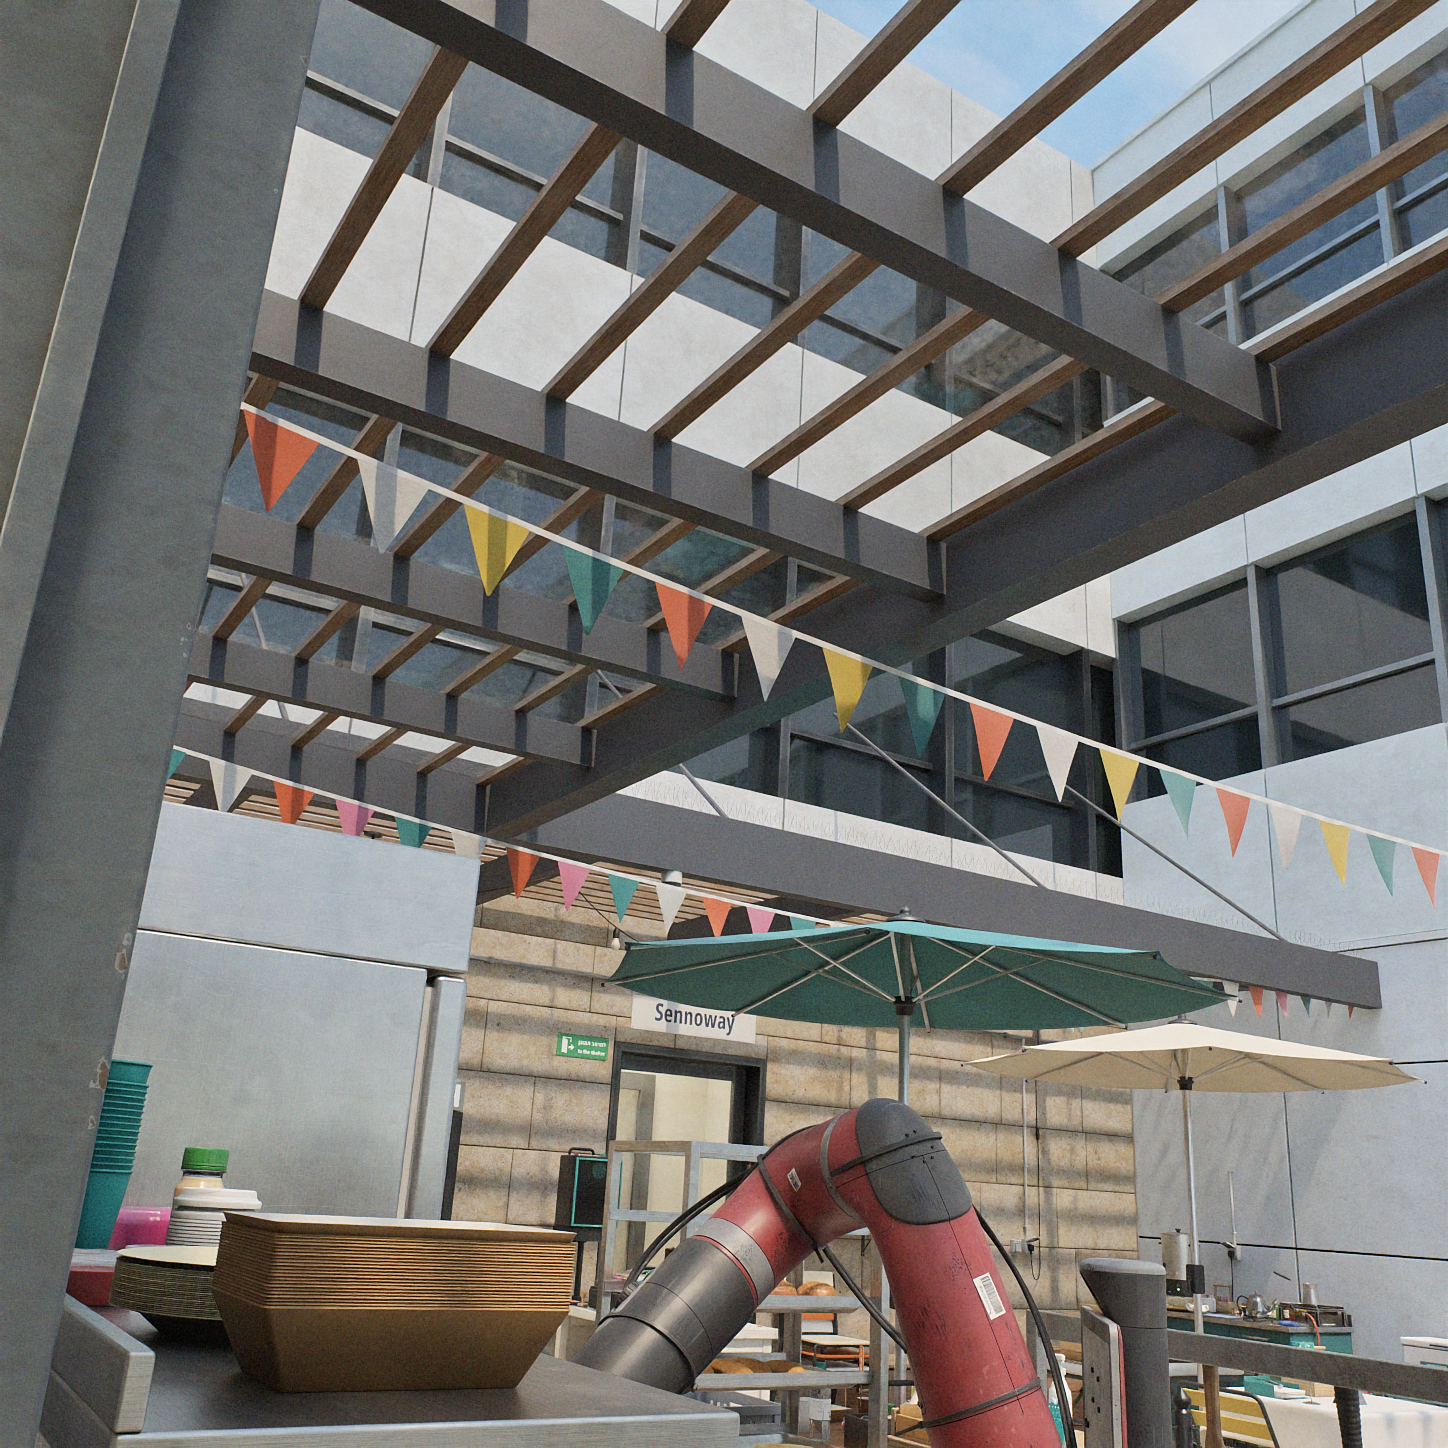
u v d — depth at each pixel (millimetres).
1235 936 8076
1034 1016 5330
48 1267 419
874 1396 3103
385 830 6600
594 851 5896
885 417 10630
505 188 9459
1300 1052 5991
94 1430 564
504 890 6830
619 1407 673
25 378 483
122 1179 1281
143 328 511
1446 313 2306
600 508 9036
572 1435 632
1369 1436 5319
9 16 513
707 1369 3034
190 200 534
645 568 9291
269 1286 646
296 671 4358
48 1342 415
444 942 1923
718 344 9873
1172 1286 9126
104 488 488
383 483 2903
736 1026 8510
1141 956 3851
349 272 8370
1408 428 2414
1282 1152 9057
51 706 460
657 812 6119
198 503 505
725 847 6270
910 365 2659
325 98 8850
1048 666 11258
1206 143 2067
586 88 1852
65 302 485
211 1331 811
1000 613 3264
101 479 488
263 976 1779
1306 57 1924
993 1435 1090
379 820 6419
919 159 11663
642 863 6010
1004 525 3188
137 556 488
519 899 7936
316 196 8378
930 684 3597
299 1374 656
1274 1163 9089
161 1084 1681
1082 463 2969
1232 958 8011
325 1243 664
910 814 10030
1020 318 2276
